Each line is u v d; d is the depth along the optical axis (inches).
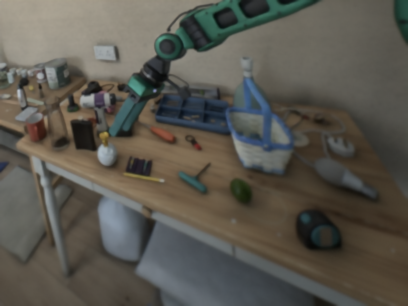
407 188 32.35
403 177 32.36
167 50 21.25
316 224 18.78
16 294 41.87
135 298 38.52
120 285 40.50
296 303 29.68
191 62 45.93
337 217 21.00
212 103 40.23
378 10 30.57
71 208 56.14
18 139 79.59
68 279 42.65
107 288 40.42
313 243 18.97
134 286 40.03
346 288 16.87
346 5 32.16
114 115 42.83
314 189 23.73
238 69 41.42
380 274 17.05
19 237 51.29
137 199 26.63
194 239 37.97
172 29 46.76
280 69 37.91
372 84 32.26
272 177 25.78
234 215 22.71
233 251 23.51
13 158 77.09
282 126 27.65
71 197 59.05
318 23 34.17
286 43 36.78
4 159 77.40
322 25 33.96
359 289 16.52
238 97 35.56
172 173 28.59
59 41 65.96
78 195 59.25
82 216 53.72
